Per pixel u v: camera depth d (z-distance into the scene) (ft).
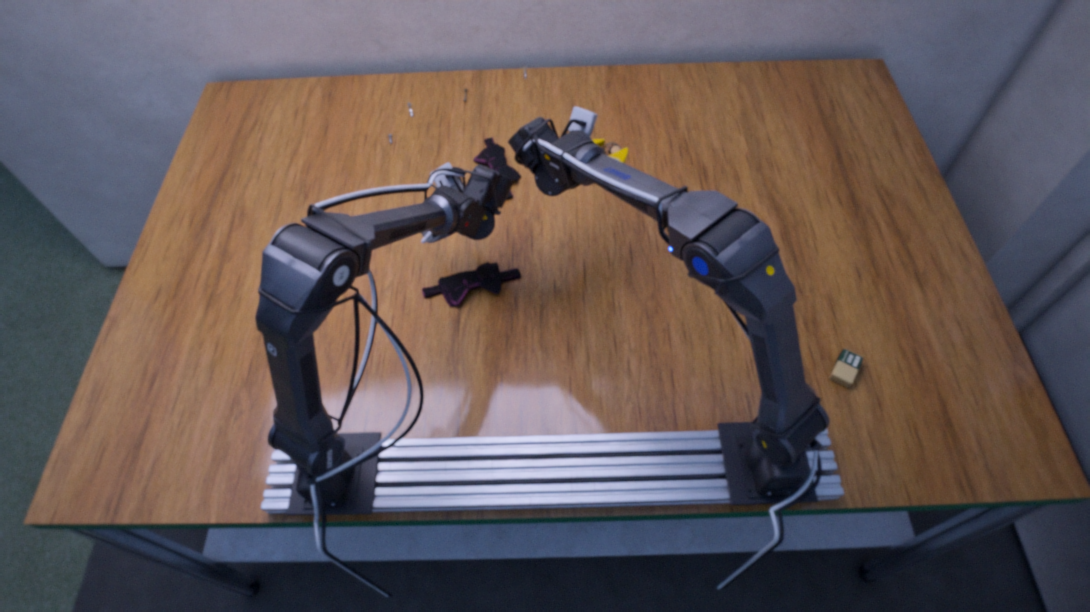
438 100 4.814
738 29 4.861
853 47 5.002
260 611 5.234
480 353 3.610
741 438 3.152
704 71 4.913
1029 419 3.291
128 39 4.799
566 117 4.666
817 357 3.532
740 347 3.582
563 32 4.862
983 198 5.668
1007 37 4.925
